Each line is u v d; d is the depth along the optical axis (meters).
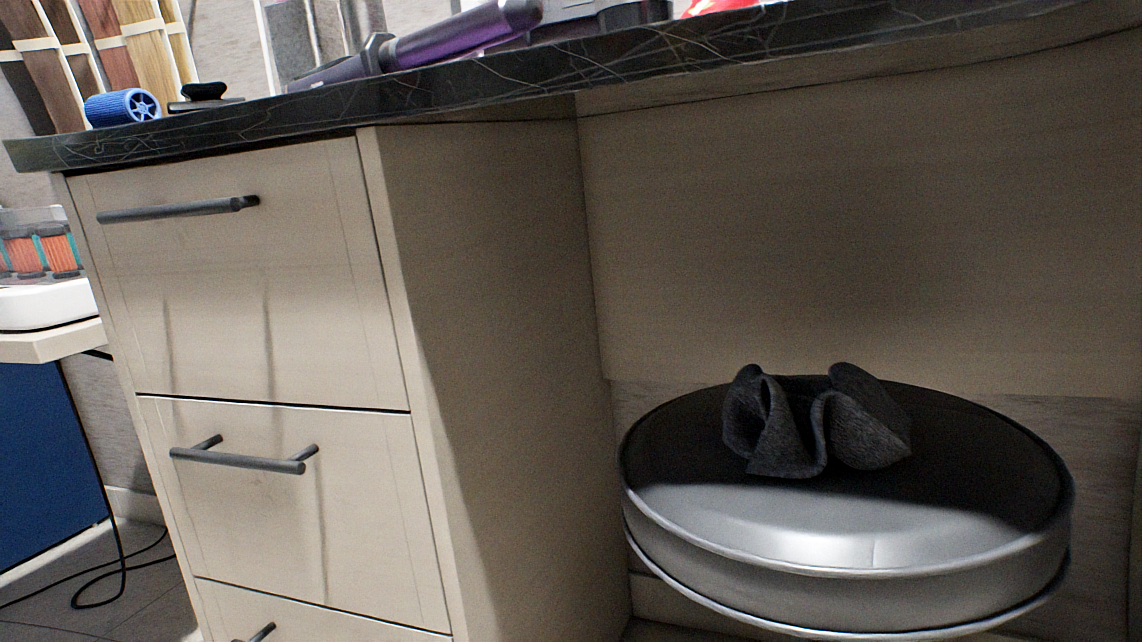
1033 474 0.471
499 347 0.669
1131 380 0.694
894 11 0.331
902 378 0.780
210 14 1.071
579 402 0.863
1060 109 0.649
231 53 1.078
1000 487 0.456
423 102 0.451
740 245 0.808
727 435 0.544
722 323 0.846
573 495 0.848
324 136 0.544
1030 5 0.312
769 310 0.818
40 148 0.623
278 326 0.600
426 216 0.555
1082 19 0.392
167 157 0.602
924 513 0.437
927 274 0.737
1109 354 0.693
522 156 0.710
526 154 0.718
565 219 0.814
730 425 0.543
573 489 0.848
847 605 0.417
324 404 0.606
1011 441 0.514
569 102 0.505
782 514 0.456
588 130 0.841
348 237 0.537
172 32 1.052
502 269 0.673
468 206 0.614
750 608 0.449
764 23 0.356
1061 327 0.701
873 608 0.414
